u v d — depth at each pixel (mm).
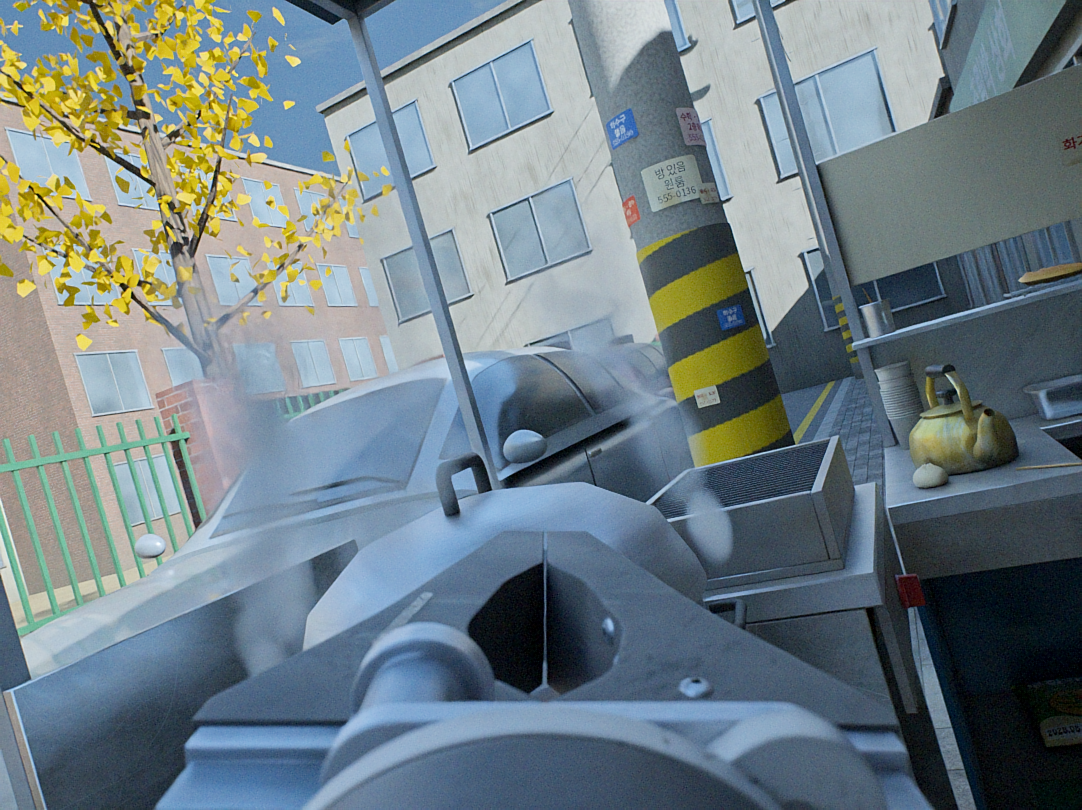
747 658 109
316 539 2487
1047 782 1268
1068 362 1565
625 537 583
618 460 3565
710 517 848
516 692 99
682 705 74
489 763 59
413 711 73
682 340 2478
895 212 1650
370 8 1384
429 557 573
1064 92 1510
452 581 138
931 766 1171
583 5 2494
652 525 616
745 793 63
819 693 99
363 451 2947
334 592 623
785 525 817
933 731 1164
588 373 3859
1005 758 1459
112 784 668
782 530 819
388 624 120
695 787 59
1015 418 1613
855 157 1668
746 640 114
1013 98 1544
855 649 780
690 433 2557
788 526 816
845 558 825
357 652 110
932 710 2131
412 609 126
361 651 111
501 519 596
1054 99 1518
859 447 6616
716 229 2452
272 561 2366
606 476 3359
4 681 626
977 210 1590
